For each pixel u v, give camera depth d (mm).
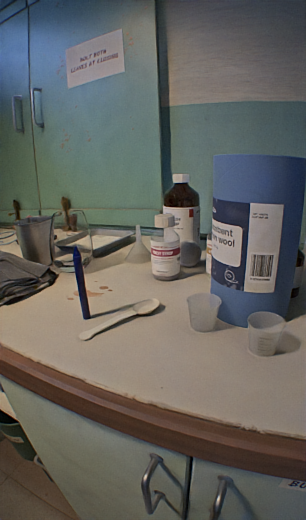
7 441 1004
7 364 269
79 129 714
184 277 467
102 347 291
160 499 327
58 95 697
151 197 709
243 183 257
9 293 401
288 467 162
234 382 233
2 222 986
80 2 553
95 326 331
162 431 199
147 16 518
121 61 591
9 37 675
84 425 311
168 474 284
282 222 262
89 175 759
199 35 527
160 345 293
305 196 585
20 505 737
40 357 273
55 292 427
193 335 308
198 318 342
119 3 524
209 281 448
